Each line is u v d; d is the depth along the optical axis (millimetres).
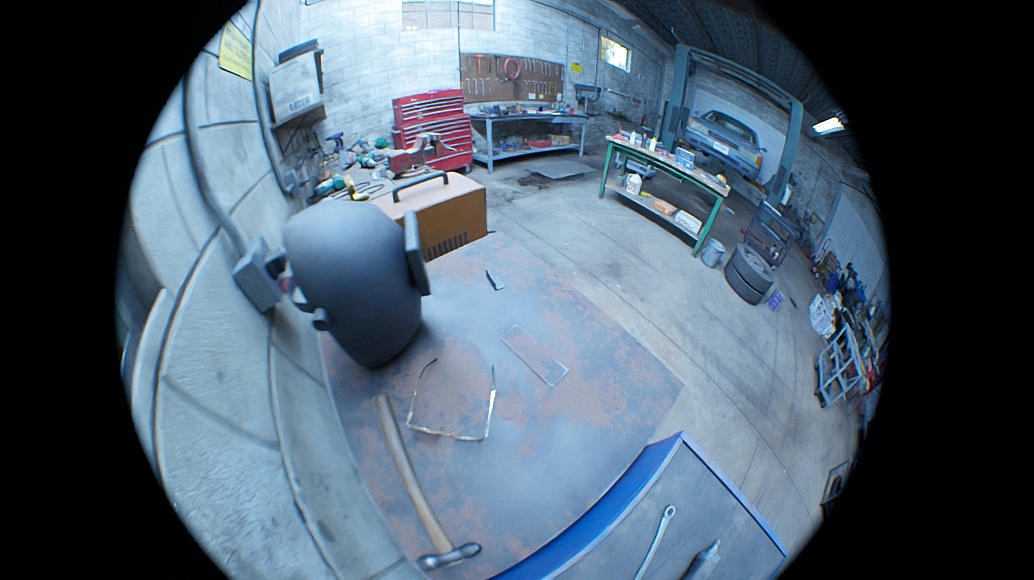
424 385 423
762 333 1376
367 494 300
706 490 196
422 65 2082
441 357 464
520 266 639
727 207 3288
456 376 438
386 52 1655
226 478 54
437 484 304
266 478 112
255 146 319
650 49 3479
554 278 609
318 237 246
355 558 130
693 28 1534
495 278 605
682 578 88
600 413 383
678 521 176
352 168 1380
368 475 298
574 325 513
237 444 99
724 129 2246
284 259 298
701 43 2057
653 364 440
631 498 224
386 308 336
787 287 1830
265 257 276
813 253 2708
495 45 2314
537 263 647
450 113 2573
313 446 251
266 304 278
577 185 3096
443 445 351
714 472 209
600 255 2026
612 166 3954
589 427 367
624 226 2387
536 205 2621
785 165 1727
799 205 2733
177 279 70
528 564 213
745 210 3688
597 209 2617
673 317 1560
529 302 557
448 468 324
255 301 257
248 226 288
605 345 477
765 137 2814
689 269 1943
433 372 442
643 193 2518
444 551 210
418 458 332
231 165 200
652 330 1492
